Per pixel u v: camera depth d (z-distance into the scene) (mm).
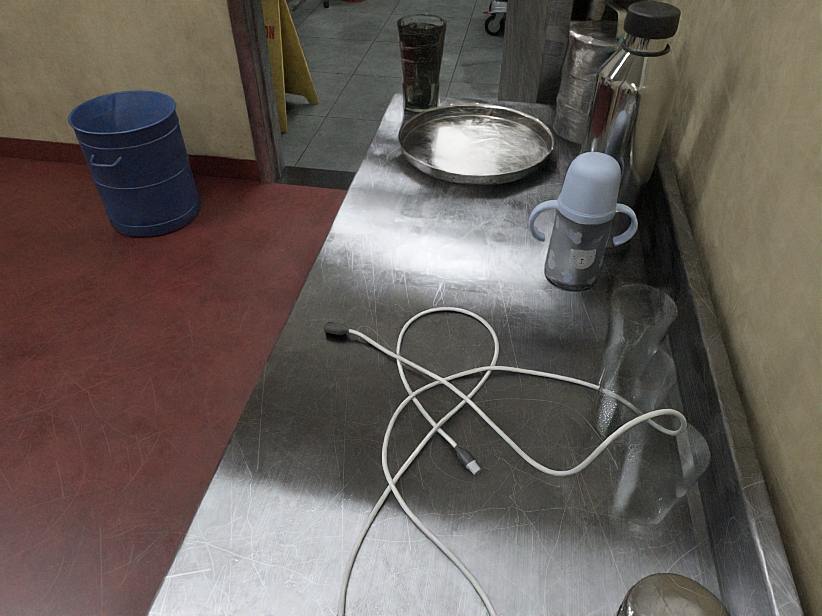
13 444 1583
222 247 2222
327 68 3510
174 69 2300
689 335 595
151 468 1530
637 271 760
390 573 478
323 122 2988
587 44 910
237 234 2283
